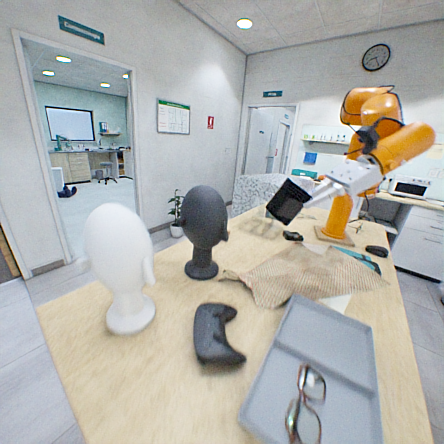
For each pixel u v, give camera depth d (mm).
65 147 4964
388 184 2430
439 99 1916
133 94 1927
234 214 2240
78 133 5209
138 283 347
